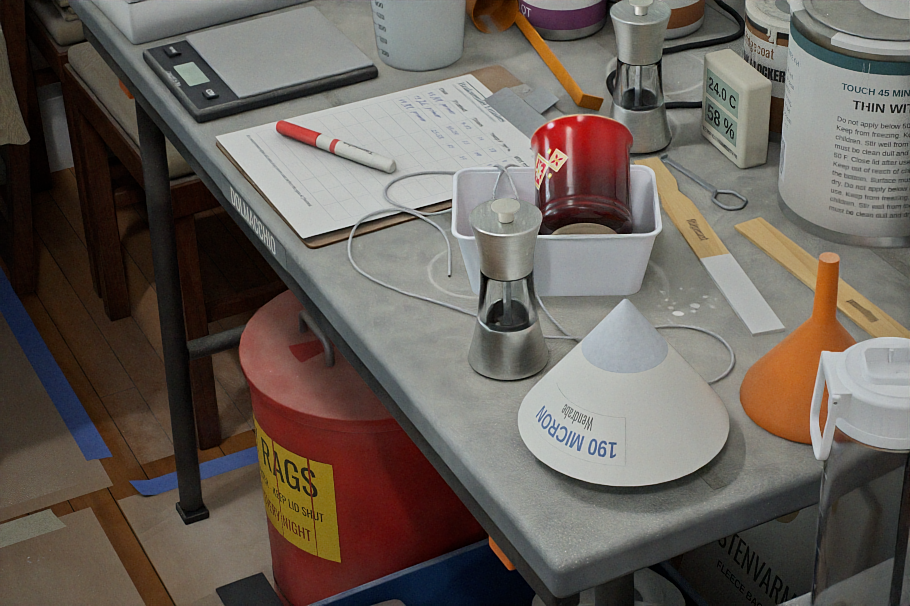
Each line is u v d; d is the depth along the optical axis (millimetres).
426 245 1736
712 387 1547
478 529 2385
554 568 1383
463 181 1709
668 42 2056
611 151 1622
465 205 1714
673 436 1422
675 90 1966
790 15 1820
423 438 1578
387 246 1737
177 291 2443
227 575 2578
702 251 1708
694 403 1440
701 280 1676
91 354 3014
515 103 1930
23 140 2413
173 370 2512
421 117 1922
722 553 2413
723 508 1428
